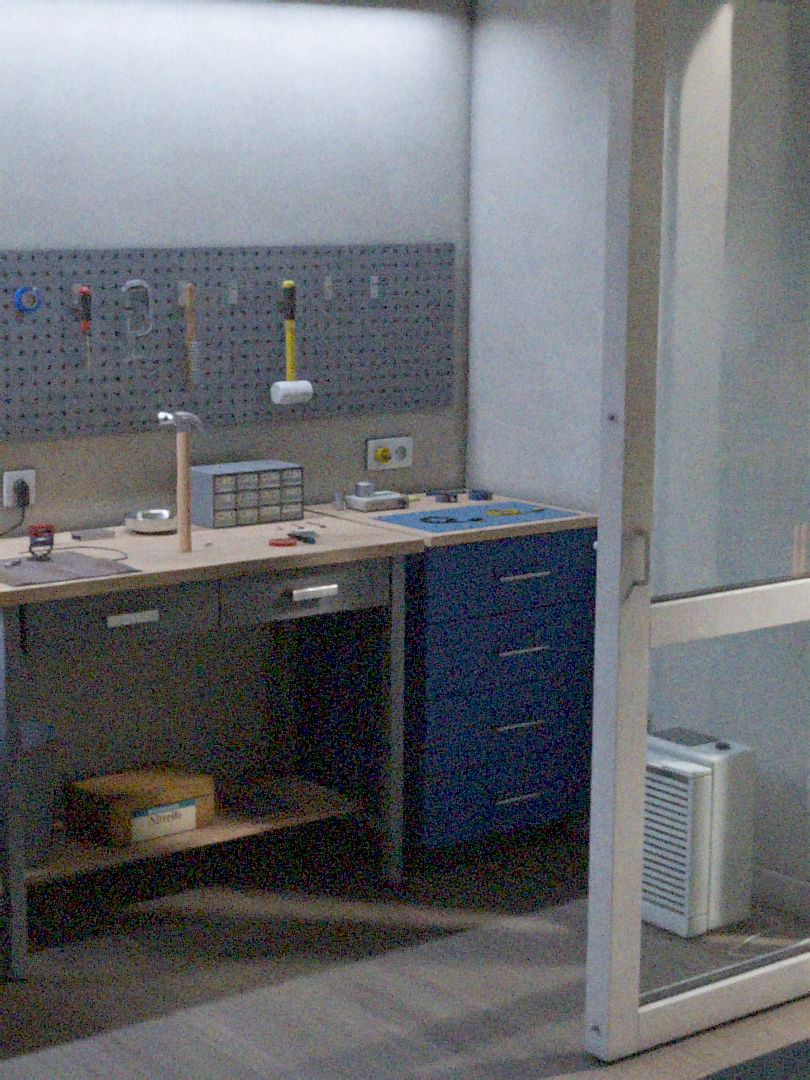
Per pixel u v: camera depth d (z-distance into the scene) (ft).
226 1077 13.782
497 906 17.055
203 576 15.725
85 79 16.707
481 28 18.935
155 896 17.211
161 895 17.236
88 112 16.764
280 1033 14.496
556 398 18.624
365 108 18.429
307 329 18.308
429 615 17.247
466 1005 15.016
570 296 18.351
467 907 17.025
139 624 15.571
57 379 16.864
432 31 18.764
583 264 18.181
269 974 15.560
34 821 16.042
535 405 18.855
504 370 19.144
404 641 17.490
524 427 19.003
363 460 18.957
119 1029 14.536
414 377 19.115
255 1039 14.391
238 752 18.552
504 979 15.509
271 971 15.619
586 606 18.339
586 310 18.208
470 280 19.400
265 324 18.029
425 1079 13.782
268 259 17.955
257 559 16.011
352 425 18.826
